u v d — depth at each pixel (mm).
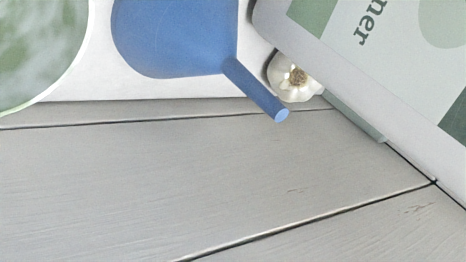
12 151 240
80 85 288
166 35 257
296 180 318
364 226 303
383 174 374
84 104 300
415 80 231
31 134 257
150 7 254
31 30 181
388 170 383
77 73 281
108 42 280
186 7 253
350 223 300
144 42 264
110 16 269
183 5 253
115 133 286
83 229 215
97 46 277
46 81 167
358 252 277
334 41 267
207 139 320
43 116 274
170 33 255
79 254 203
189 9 253
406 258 290
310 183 322
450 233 336
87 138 272
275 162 328
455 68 216
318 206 302
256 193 289
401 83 237
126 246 216
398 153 433
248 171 306
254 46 358
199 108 352
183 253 226
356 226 299
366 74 253
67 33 168
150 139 295
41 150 249
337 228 290
